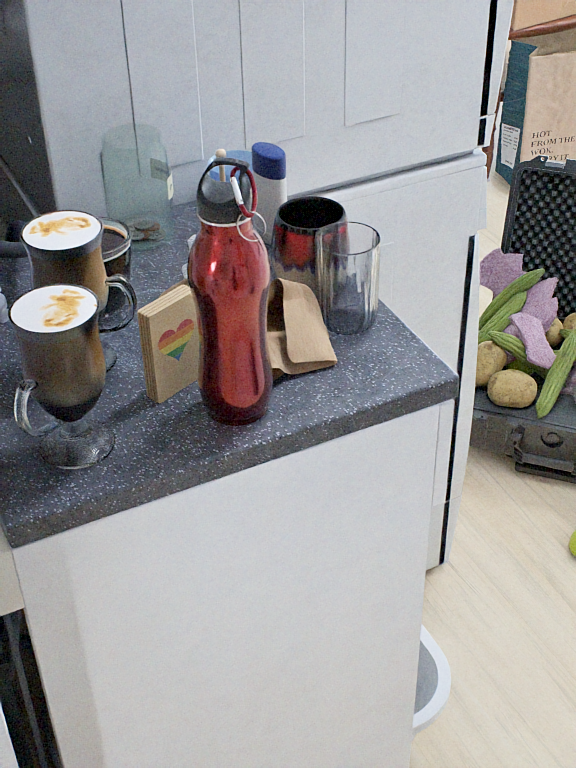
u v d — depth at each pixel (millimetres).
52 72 1237
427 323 1721
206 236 936
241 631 1165
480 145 1573
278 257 1183
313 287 1187
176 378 1077
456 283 1702
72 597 1026
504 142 3298
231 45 1316
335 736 1360
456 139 1548
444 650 1961
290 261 1173
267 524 1092
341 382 1095
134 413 1062
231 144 1390
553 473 2285
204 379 1022
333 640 1248
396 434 1105
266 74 1357
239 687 1217
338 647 1260
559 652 1953
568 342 2248
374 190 1532
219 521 1059
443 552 2073
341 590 1204
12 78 1362
